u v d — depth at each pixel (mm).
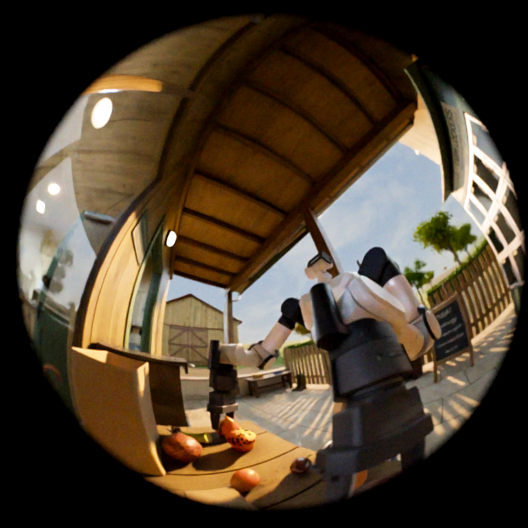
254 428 237
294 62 443
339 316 147
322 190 1558
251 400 1985
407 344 153
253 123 1113
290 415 1220
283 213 2071
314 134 1222
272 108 972
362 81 481
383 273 363
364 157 1166
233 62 256
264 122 1112
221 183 1619
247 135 1228
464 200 502
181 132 543
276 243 2265
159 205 852
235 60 243
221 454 98
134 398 77
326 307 159
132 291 649
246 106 933
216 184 1600
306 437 644
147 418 83
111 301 376
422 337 155
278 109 983
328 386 2121
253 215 2166
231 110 951
